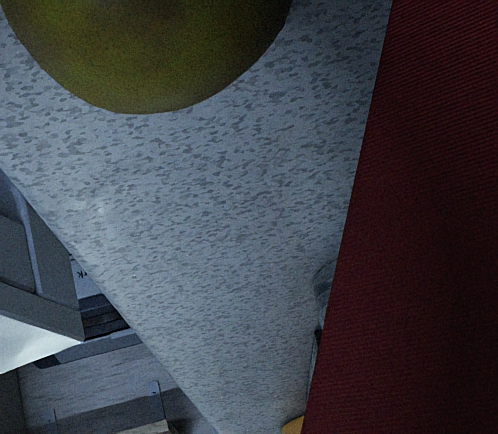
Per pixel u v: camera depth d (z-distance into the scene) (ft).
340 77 1.397
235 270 1.883
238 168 1.561
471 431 0.353
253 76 1.357
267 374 2.431
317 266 1.935
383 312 0.395
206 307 2.009
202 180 1.572
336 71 1.383
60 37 0.857
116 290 1.863
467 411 0.356
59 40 0.860
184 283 1.891
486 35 0.389
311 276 1.971
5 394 7.989
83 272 6.297
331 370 0.407
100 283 1.828
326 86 1.410
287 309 2.096
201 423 8.023
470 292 0.367
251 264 1.873
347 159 1.599
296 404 2.687
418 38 0.415
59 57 0.873
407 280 0.390
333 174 1.633
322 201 1.707
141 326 2.032
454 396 0.361
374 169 0.416
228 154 1.519
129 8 0.825
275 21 0.881
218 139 1.478
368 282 0.404
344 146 1.562
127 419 8.143
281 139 1.510
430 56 0.408
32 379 8.354
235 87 1.372
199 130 1.448
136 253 1.747
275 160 1.560
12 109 1.322
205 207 1.650
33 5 0.854
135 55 0.846
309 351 2.344
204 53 0.851
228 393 2.502
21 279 2.168
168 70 0.856
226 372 2.365
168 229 1.692
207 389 2.446
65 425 8.233
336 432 0.398
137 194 1.573
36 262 2.215
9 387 8.118
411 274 0.389
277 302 2.054
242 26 0.852
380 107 0.422
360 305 0.404
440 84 0.400
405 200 0.400
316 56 1.344
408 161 0.403
